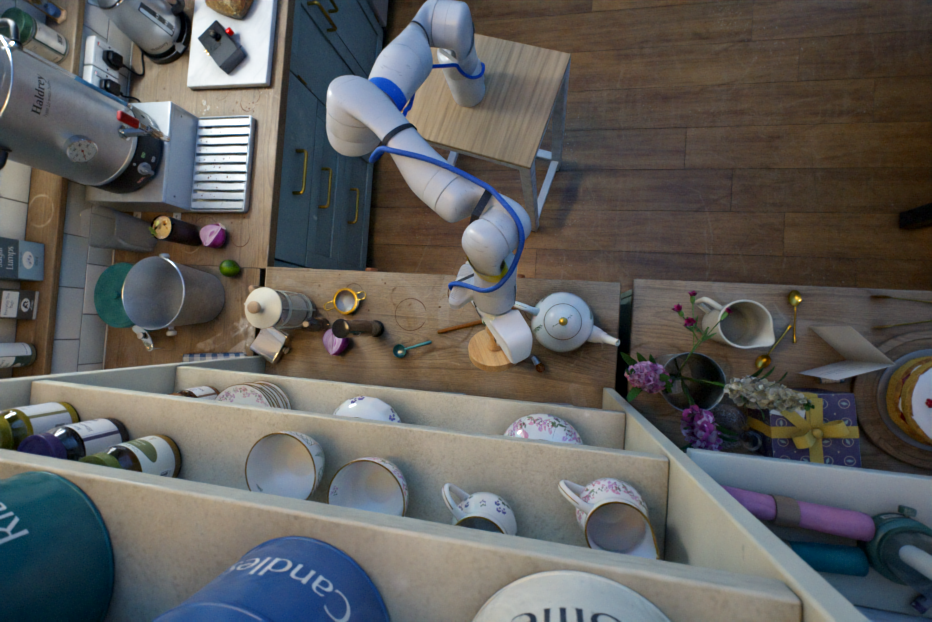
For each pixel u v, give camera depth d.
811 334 1.057
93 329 1.422
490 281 0.710
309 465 0.598
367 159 2.068
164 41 1.388
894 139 1.777
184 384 0.999
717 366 0.940
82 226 1.370
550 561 0.278
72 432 0.615
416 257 2.185
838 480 0.653
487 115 1.261
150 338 1.326
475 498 0.518
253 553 0.302
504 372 1.179
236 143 1.361
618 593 0.258
